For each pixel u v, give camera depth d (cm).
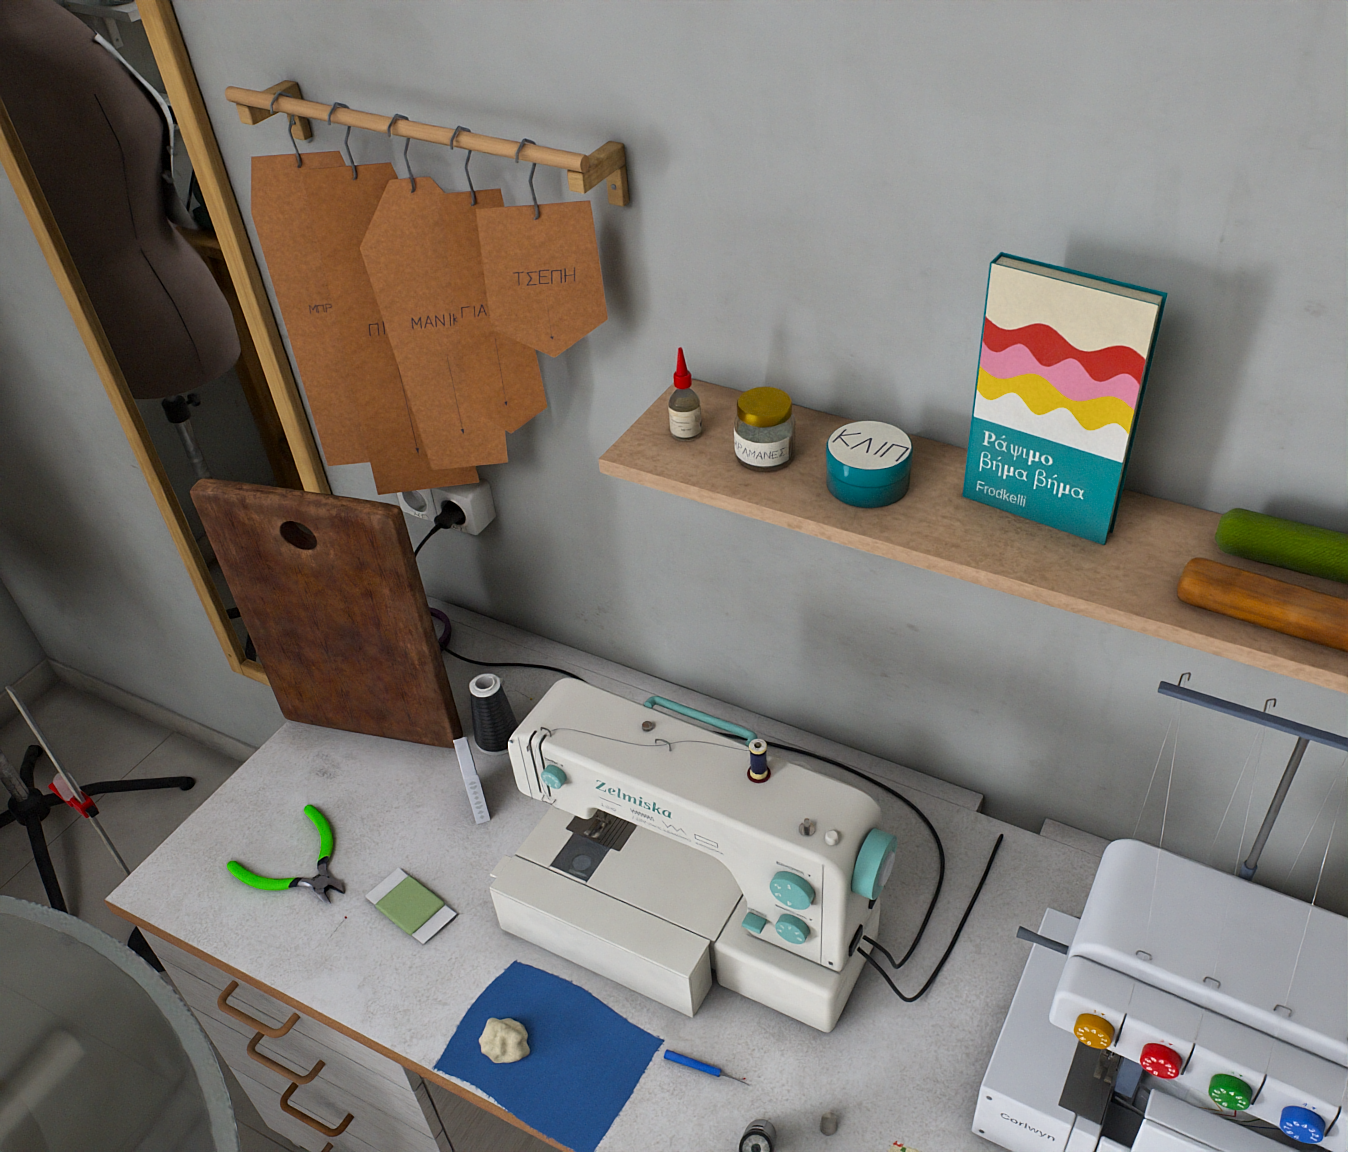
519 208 118.9
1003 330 103.7
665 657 168.1
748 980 131.5
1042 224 104.7
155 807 250.3
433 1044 132.4
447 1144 154.8
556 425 148.8
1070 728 140.8
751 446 118.8
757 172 114.2
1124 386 100.5
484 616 181.9
